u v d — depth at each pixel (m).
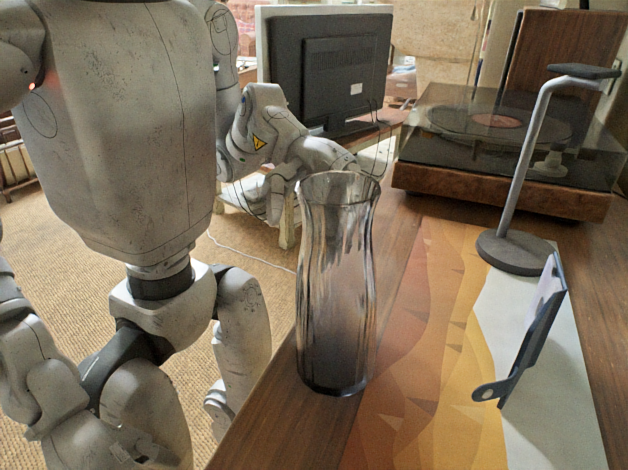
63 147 0.395
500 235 0.620
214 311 0.665
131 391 0.508
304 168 0.471
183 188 0.490
